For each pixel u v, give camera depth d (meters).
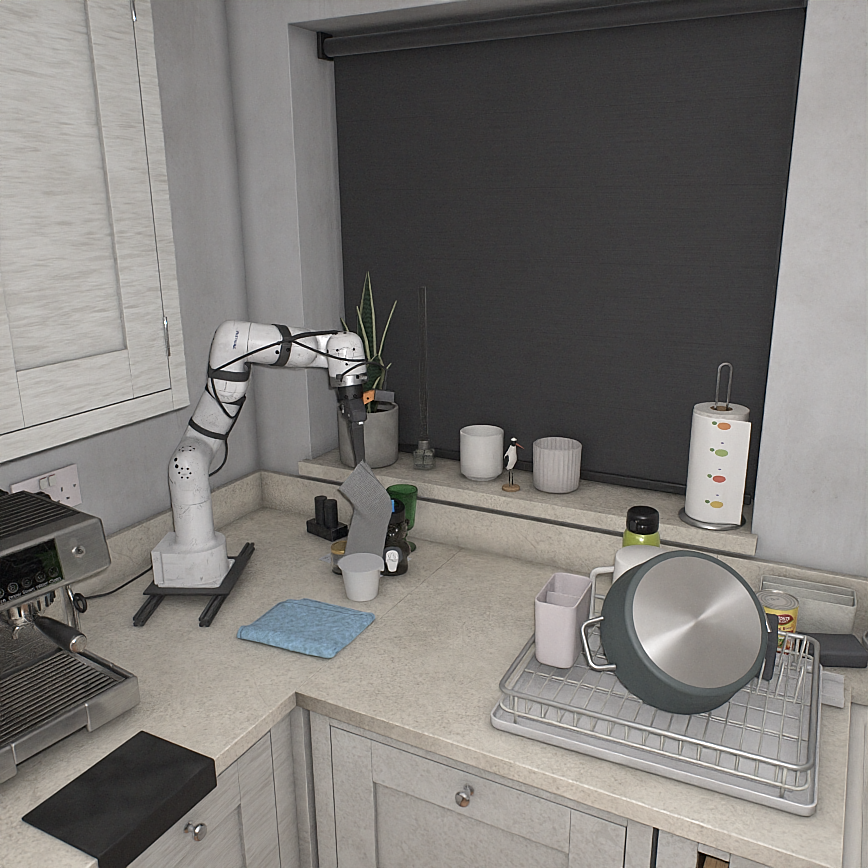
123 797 1.118
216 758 1.207
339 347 1.609
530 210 1.817
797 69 1.552
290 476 2.124
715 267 1.666
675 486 1.815
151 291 1.339
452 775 1.285
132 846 1.066
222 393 1.600
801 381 1.502
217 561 1.697
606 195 1.731
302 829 1.471
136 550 1.812
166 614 1.624
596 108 1.695
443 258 1.947
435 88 1.847
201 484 1.656
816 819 1.075
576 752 1.209
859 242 1.402
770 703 1.315
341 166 2.013
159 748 1.217
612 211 1.733
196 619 1.603
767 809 1.094
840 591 1.537
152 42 1.280
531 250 1.839
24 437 1.165
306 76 1.896
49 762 1.198
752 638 1.215
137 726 1.278
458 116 1.839
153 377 1.366
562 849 1.220
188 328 1.898
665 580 1.243
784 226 1.452
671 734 1.140
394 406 2.071
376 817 1.404
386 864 1.423
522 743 1.230
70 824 1.070
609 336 1.806
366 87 1.926
